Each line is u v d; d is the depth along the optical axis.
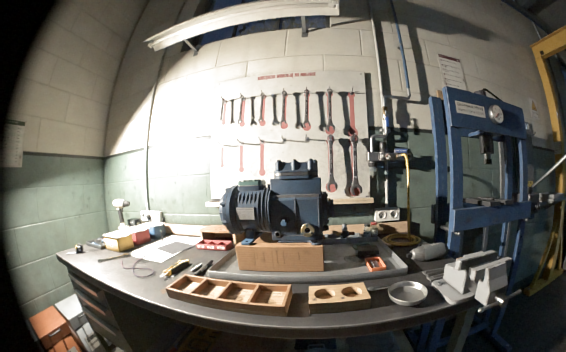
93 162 0.824
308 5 0.743
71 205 0.578
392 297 0.445
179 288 0.441
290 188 0.721
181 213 1.060
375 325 0.392
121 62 0.898
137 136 0.990
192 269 0.587
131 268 0.469
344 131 1.101
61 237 0.437
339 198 1.118
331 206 0.754
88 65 0.516
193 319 0.357
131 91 0.951
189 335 0.812
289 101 1.067
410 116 1.144
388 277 0.616
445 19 1.130
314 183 0.727
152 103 0.989
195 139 1.045
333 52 1.086
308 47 1.071
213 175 1.052
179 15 0.941
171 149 1.031
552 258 1.194
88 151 0.754
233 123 1.047
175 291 0.394
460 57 1.154
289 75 1.057
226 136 1.047
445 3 1.122
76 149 0.615
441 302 0.430
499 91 1.197
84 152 0.708
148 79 0.966
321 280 0.596
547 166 1.289
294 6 0.739
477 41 1.162
